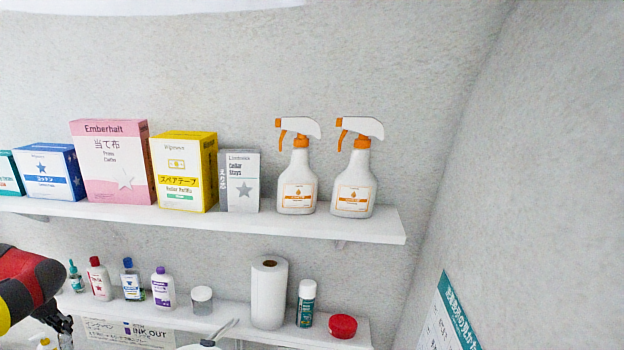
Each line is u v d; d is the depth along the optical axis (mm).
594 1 509
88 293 1262
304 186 825
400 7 721
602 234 379
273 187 963
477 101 713
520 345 460
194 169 840
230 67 841
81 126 873
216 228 848
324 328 1062
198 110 910
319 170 910
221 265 1139
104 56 902
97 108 975
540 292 437
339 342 979
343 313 1116
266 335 1024
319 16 754
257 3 841
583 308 381
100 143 886
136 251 1198
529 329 447
